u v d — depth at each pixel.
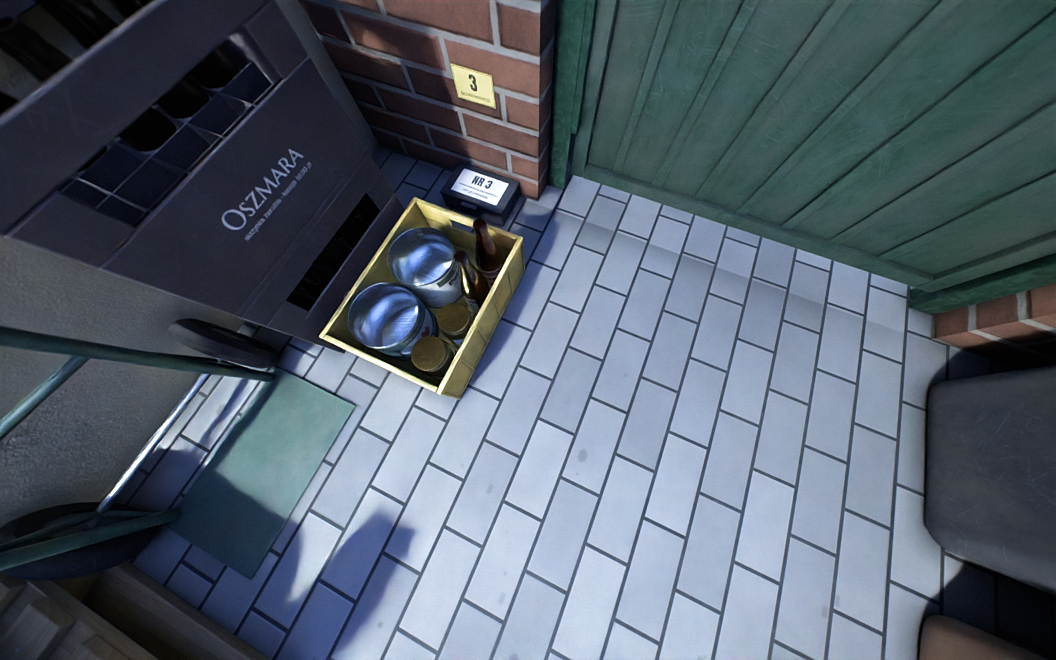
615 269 0.855
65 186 0.469
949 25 0.407
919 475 0.678
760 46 0.499
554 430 0.724
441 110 0.771
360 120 0.913
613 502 0.674
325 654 0.601
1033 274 0.607
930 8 0.401
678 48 0.545
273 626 0.617
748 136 0.618
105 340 0.593
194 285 0.430
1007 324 0.651
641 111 0.661
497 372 0.770
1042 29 0.377
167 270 0.397
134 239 0.359
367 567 0.645
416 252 0.791
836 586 0.618
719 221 0.820
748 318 0.802
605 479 0.689
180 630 0.600
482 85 0.659
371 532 0.665
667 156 0.728
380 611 0.621
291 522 0.674
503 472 0.698
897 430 0.708
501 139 0.775
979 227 0.599
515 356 0.783
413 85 0.738
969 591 0.611
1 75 0.405
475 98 0.695
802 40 0.474
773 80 0.530
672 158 0.727
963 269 0.668
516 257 0.729
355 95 0.851
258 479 0.697
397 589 0.632
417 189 0.958
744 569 0.631
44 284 0.502
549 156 0.847
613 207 0.922
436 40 0.614
